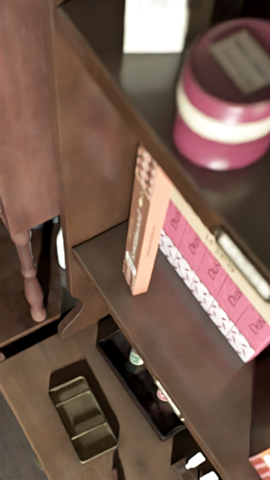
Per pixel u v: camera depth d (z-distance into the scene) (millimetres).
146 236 525
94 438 874
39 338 1031
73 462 861
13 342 972
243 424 579
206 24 358
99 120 510
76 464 860
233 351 616
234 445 570
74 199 594
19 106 516
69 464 860
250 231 311
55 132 504
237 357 612
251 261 306
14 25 448
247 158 325
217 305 602
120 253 675
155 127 345
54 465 859
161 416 885
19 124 534
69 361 937
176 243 625
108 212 657
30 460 1719
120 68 366
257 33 308
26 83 499
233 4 368
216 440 572
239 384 598
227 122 296
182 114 315
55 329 1035
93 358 939
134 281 620
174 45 367
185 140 327
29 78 496
